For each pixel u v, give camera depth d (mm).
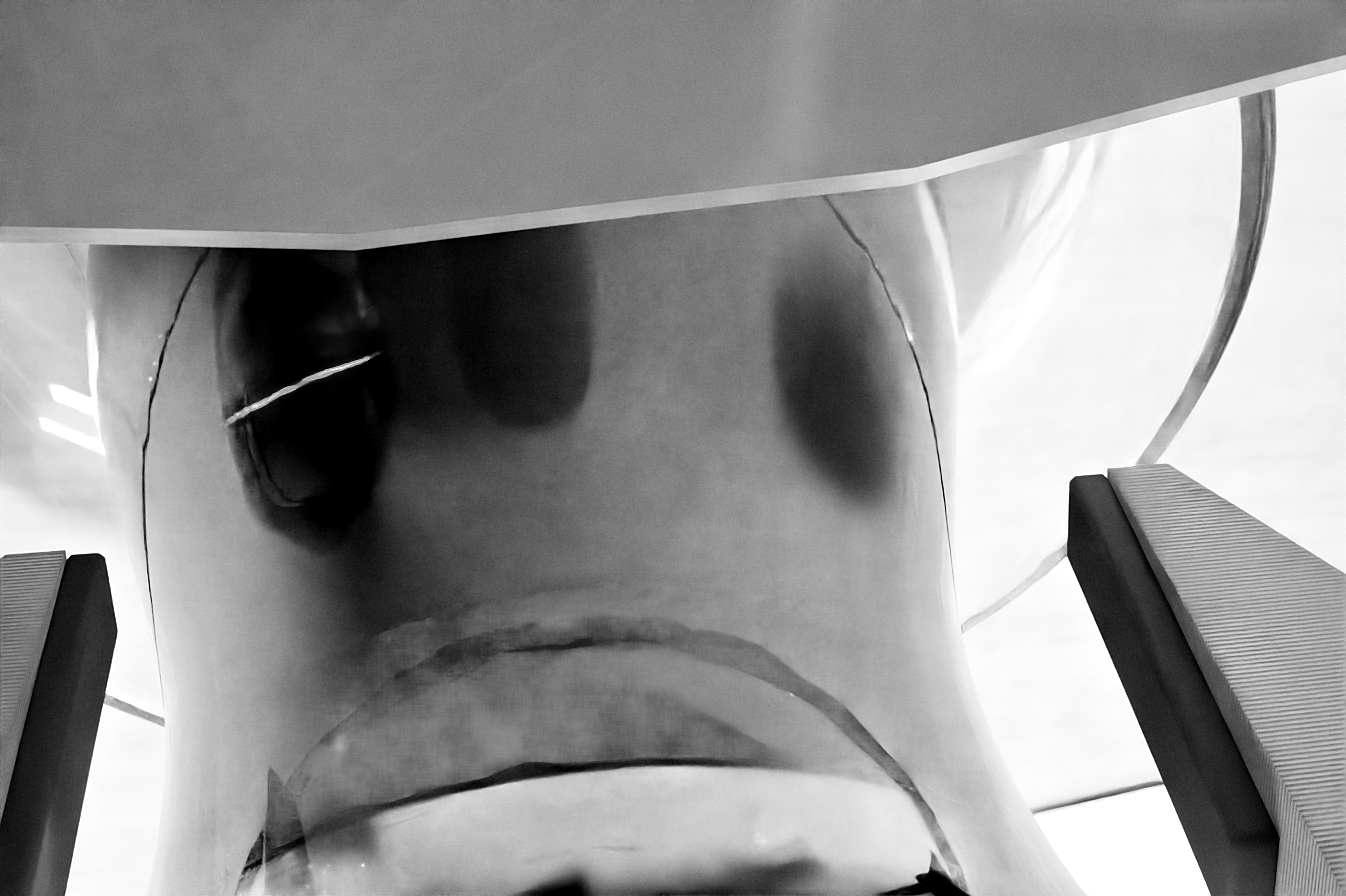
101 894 244
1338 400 218
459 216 50
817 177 51
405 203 50
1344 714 104
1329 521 228
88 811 235
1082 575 126
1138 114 52
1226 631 111
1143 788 251
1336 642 110
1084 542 125
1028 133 51
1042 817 250
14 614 119
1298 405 218
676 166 50
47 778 108
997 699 239
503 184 50
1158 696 111
